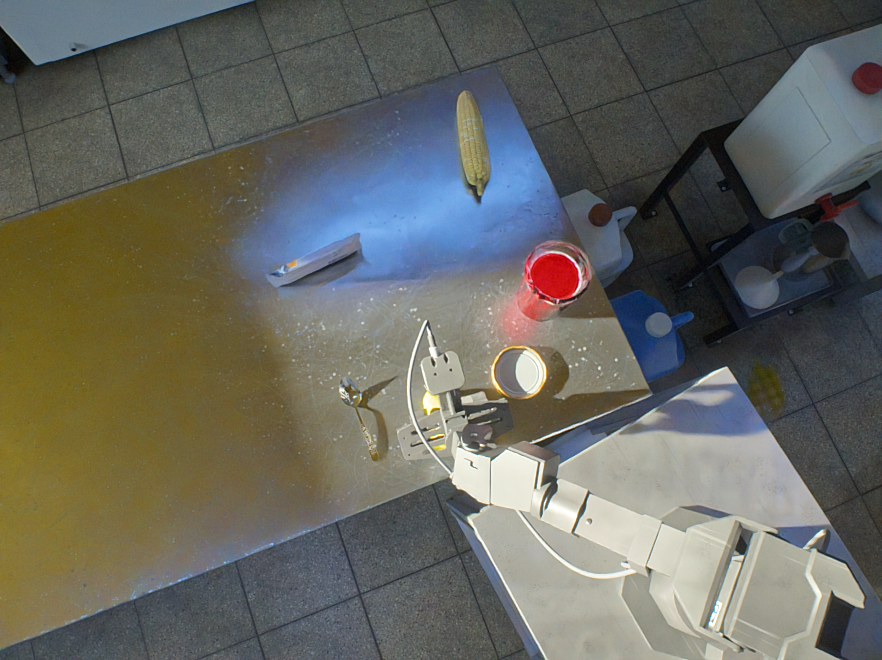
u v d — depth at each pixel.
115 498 0.869
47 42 1.908
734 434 0.910
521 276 0.976
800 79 1.204
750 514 0.880
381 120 1.043
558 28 2.140
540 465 0.586
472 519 0.868
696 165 2.011
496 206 1.007
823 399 1.817
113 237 0.974
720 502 0.883
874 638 0.839
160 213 0.987
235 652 1.591
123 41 2.077
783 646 0.443
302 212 0.994
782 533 0.874
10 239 0.968
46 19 1.832
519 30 2.133
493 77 1.072
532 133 2.025
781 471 0.897
